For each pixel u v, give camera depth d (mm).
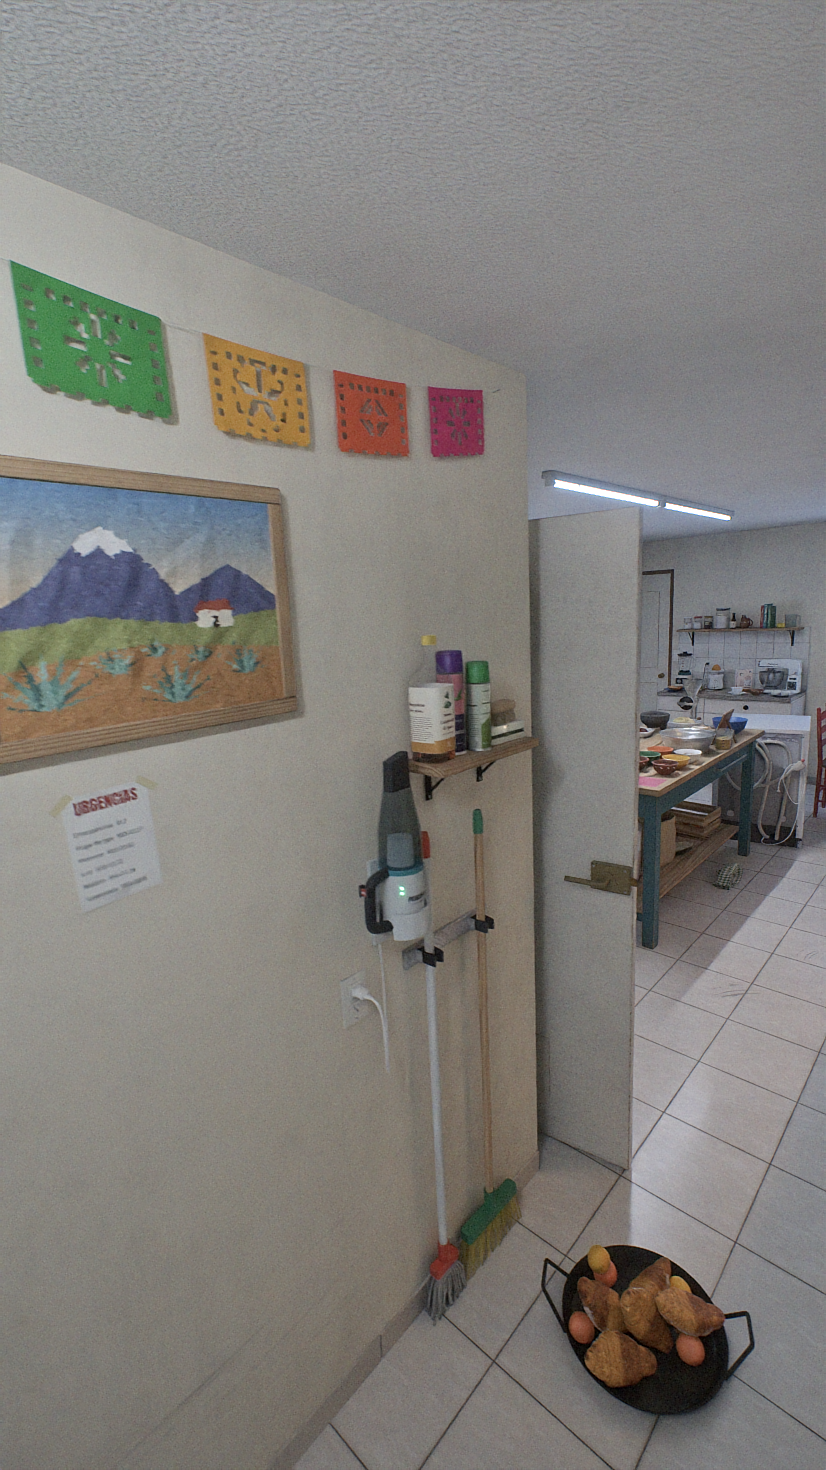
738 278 1226
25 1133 958
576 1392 1537
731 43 701
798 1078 2490
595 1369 1532
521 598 1769
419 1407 1523
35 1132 968
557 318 1360
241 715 1135
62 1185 1005
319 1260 1437
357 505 1311
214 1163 1208
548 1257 1857
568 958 2091
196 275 1024
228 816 1160
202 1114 1179
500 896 1832
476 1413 1507
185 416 1033
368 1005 1475
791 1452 1411
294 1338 1404
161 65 693
